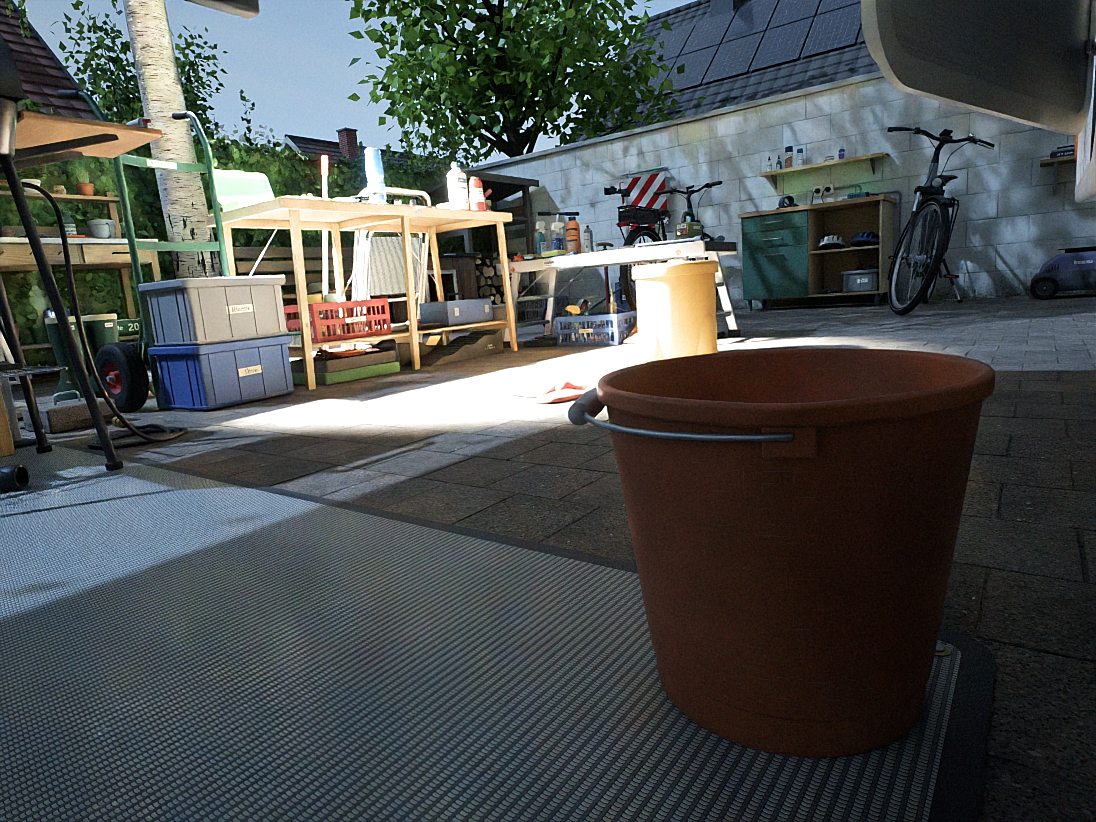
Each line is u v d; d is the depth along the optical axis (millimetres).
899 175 5361
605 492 1067
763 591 416
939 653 553
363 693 563
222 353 2333
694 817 406
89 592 819
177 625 714
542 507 1016
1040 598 637
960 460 412
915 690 452
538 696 539
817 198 5756
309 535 964
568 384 2093
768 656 430
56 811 453
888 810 400
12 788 479
